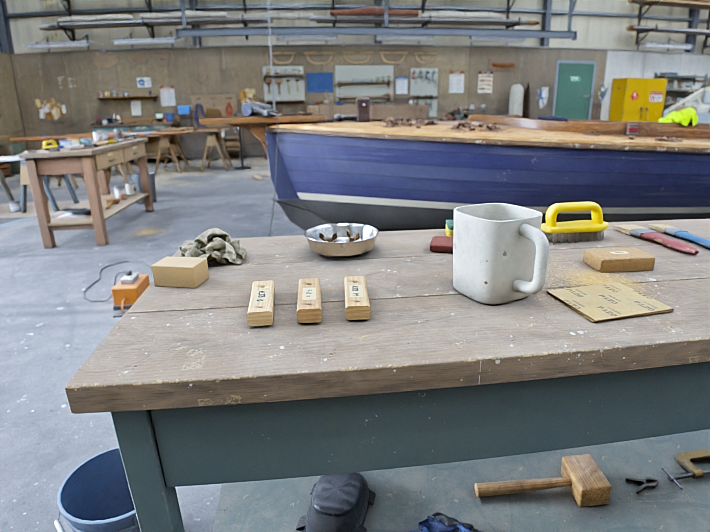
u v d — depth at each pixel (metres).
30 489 1.397
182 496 1.388
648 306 0.675
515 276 0.693
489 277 0.684
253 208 5.381
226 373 0.533
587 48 10.875
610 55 11.014
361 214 3.142
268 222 4.719
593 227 0.996
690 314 0.658
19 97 9.809
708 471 1.124
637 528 0.994
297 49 10.206
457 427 0.632
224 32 9.081
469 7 10.400
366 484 1.099
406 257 0.927
